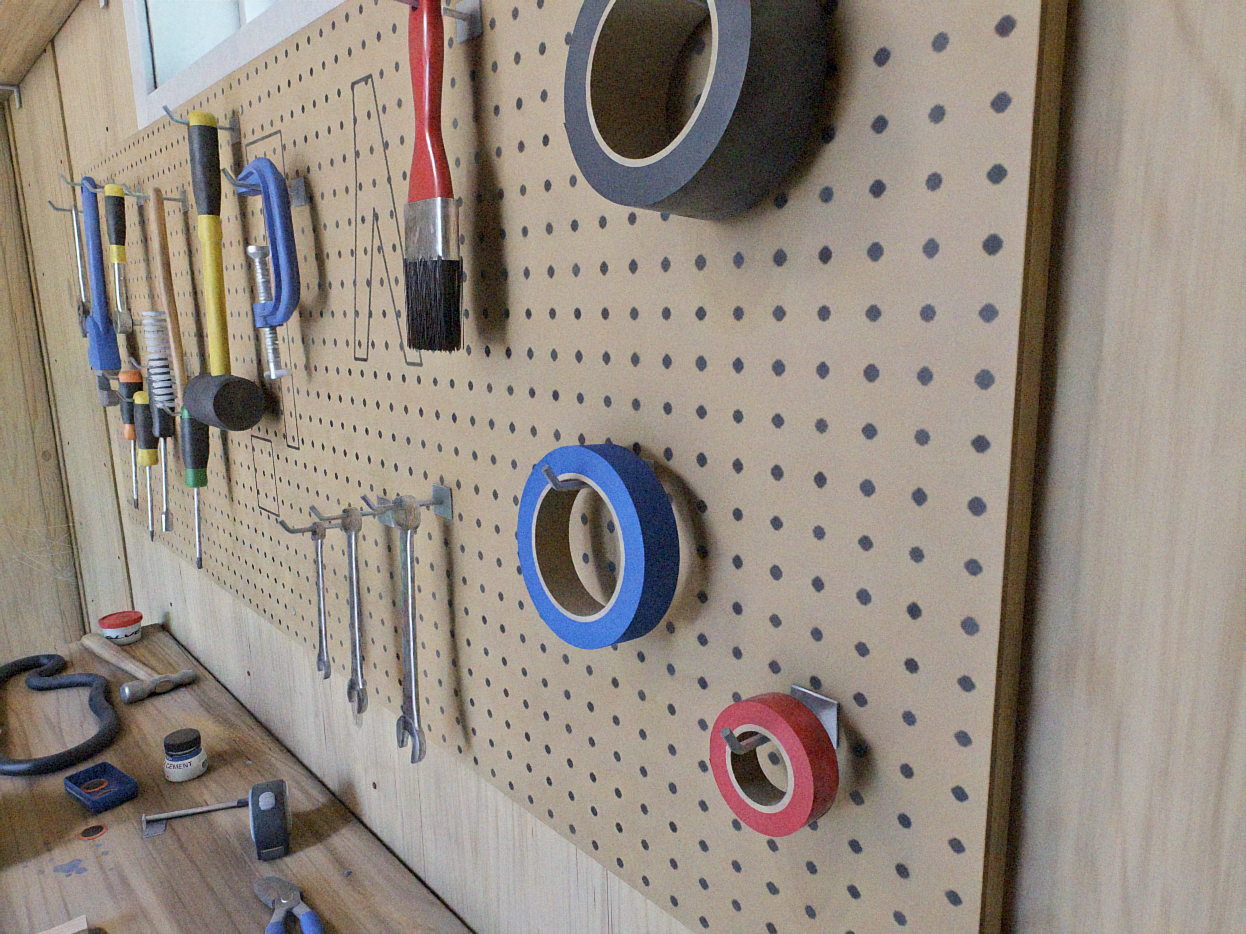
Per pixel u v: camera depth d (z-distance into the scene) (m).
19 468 2.159
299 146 0.778
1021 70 0.309
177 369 1.055
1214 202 0.296
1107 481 0.335
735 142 0.344
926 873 0.391
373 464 0.761
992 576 0.346
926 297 0.349
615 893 0.630
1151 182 0.309
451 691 0.714
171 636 1.551
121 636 1.505
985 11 0.316
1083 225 0.328
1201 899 0.332
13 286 2.096
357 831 0.965
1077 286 0.333
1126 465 0.329
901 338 0.360
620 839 0.565
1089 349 0.333
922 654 0.375
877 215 0.360
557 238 0.521
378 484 0.759
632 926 0.620
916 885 0.396
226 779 1.077
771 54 0.333
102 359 1.288
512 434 0.589
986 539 0.346
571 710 0.586
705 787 0.495
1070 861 0.369
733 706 0.410
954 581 0.359
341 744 1.005
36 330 2.139
